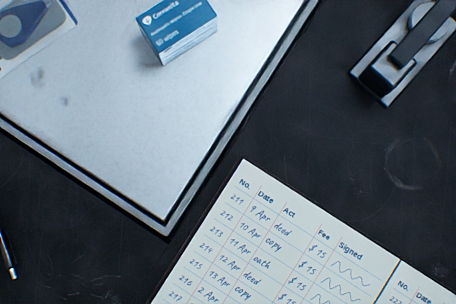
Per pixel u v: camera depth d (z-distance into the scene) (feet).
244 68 2.839
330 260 2.736
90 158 2.802
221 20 2.857
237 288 2.724
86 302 2.750
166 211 2.785
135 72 2.835
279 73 2.838
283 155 2.808
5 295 2.750
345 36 2.854
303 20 2.863
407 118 2.825
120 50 2.843
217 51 2.845
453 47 2.853
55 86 2.828
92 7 2.859
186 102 2.825
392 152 2.812
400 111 2.828
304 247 2.740
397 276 2.731
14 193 2.787
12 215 2.779
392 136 2.818
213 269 2.730
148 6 2.860
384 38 2.828
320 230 2.746
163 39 2.625
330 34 2.855
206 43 2.848
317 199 2.793
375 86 2.728
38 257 2.765
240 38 2.851
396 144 2.815
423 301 2.723
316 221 2.749
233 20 2.857
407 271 2.733
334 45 2.851
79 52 2.841
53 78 2.831
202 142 2.811
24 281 2.756
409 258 2.774
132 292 2.755
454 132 2.821
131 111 2.821
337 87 2.835
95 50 2.842
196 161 2.804
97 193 3.024
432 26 2.543
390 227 2.785
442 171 2.807
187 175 2.799
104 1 2.861
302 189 2.796
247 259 2.734
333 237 2.744
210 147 2.812
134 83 2.831
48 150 2.810
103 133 2.812
